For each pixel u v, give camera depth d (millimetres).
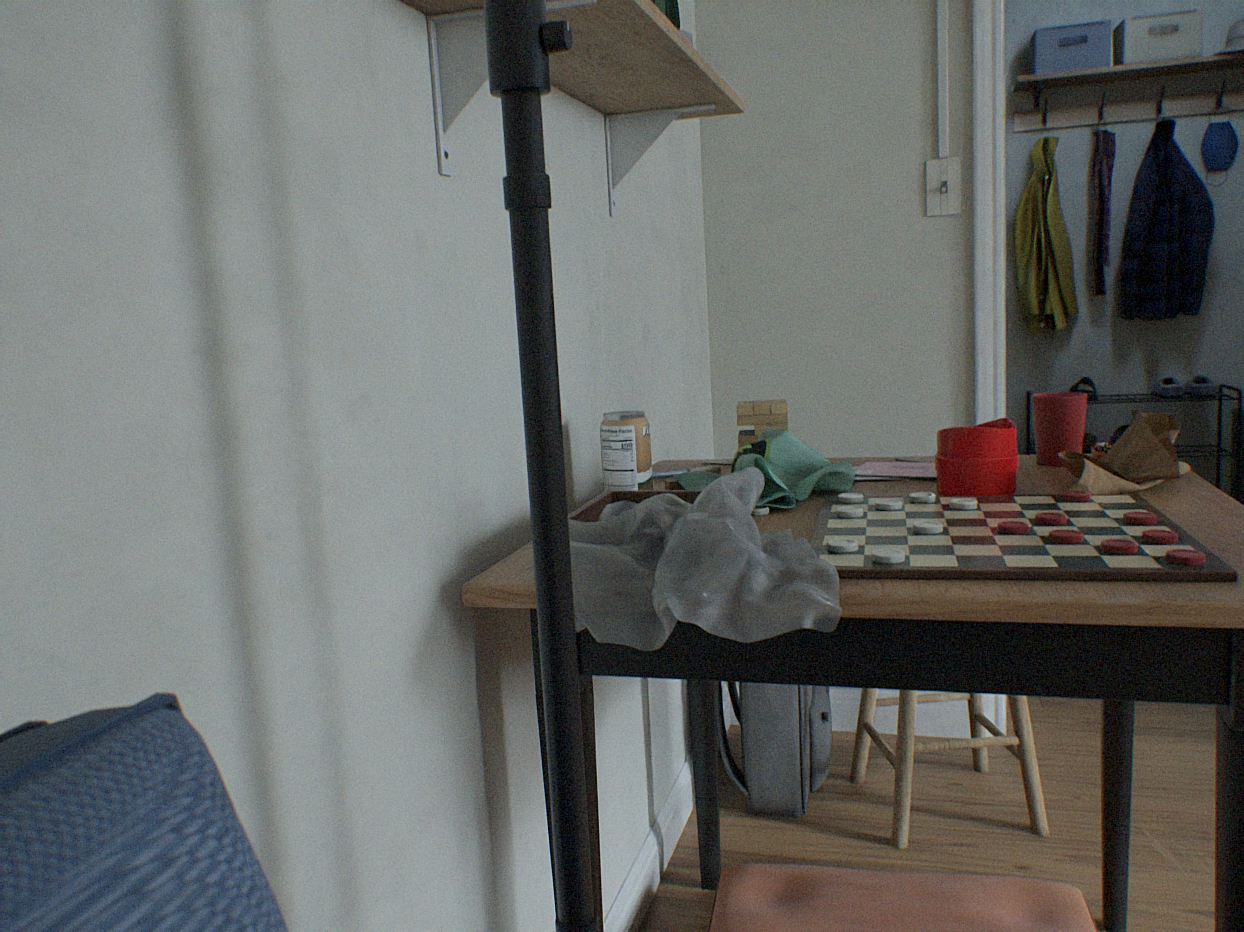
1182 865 1762
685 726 2071
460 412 1087
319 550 832
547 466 662
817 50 2188
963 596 880
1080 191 4249
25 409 562
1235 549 974
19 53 561
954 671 947
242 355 741
